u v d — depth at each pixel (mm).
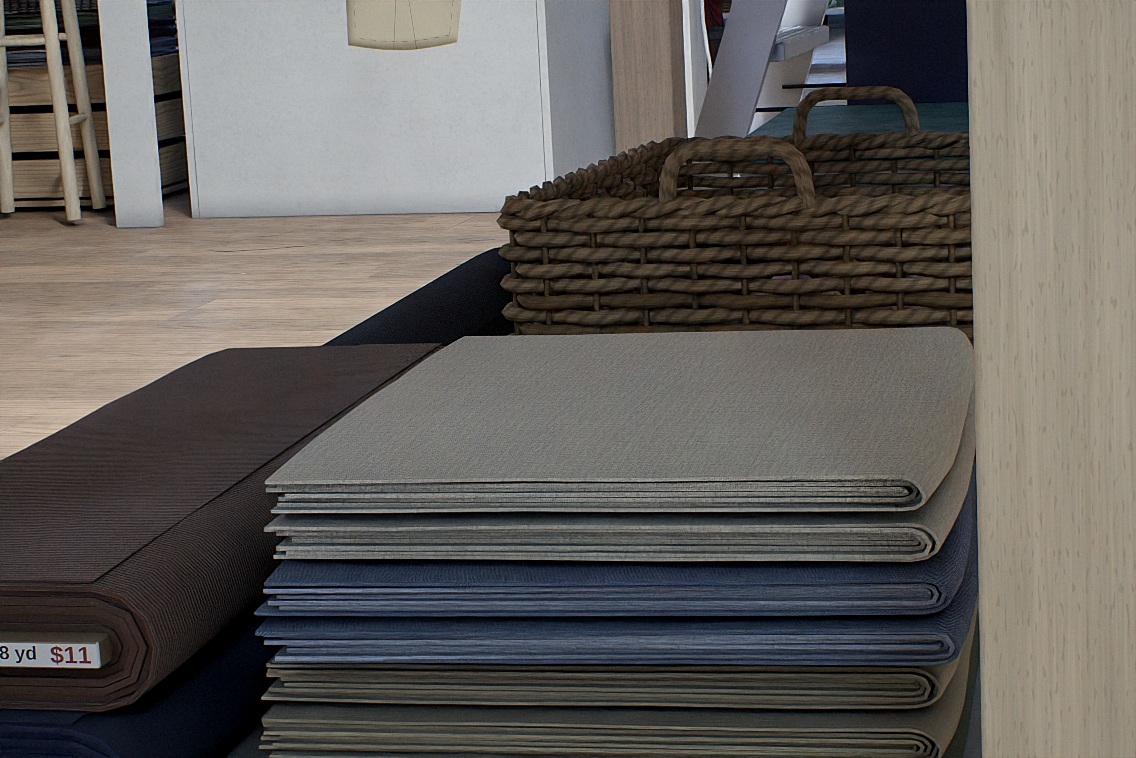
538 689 1038
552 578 1014
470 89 4682
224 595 1100
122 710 1056
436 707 1056
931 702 1004
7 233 4783
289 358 1536
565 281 1573
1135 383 791
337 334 3417
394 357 1514
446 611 1022
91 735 1027
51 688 1043
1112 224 783
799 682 1019
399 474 1036
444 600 1024
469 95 4684
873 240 1508
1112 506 800
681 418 1106
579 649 1017
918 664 987
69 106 5109
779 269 1530
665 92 2777
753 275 1531
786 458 1021
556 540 1025
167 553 1082
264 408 1375
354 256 4199
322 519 1048
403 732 1041
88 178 5003
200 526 1124
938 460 1020
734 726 1013
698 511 1007
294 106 4775
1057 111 780
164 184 5226
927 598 990
